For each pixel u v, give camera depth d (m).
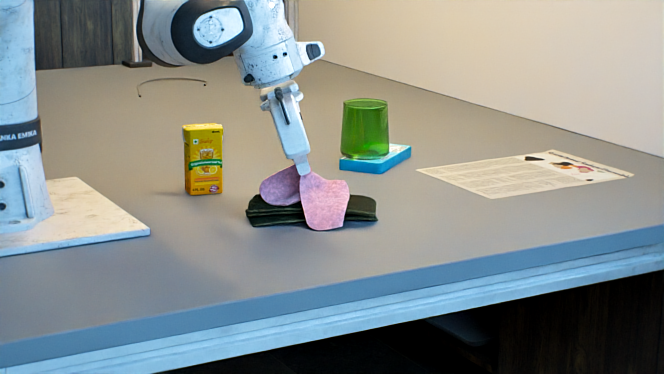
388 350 3.226
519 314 2.688
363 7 2.974
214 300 1.422
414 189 1.918
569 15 2.316
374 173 2.013
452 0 2.644
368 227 1.715
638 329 2.362
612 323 2.425
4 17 1.551
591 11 2.261
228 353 1.444
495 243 1.647
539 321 2.629
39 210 1.685
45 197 1.707
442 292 1.585
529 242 1.653
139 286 1.466
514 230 1.707
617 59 2.215
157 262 1.555
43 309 1.388
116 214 1.726
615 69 2.223
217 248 1.614
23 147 1.658
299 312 1.481
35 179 1.679
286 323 1.475
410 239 1.661
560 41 2.348
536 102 2.434
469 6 2.592
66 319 1.358
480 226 1.724
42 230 1.647
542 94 2.414
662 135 2.139
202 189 1.871
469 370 3.023
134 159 2.095
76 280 1.485
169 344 1.402
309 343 3.268
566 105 2.355
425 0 2.735
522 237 1.675
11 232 1.637
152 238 1.655
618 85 2.221
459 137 2.290
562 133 2.333
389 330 3.338
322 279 1.497
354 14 3.015
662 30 2.109
